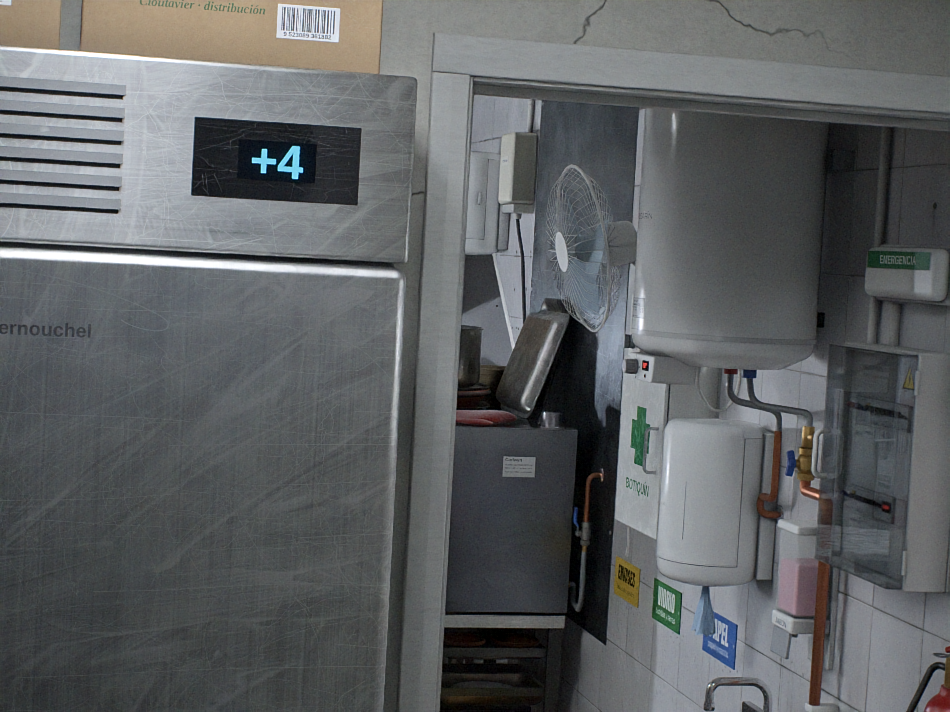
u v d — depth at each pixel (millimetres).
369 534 1687
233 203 1642
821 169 3509
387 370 1680
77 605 1632
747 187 3423
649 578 4590
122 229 1622
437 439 2422
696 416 4154
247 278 1646
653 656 4536
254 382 1654
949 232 3137
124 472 1633
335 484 1677
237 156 1639
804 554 3672
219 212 1640
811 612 3506
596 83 2440
